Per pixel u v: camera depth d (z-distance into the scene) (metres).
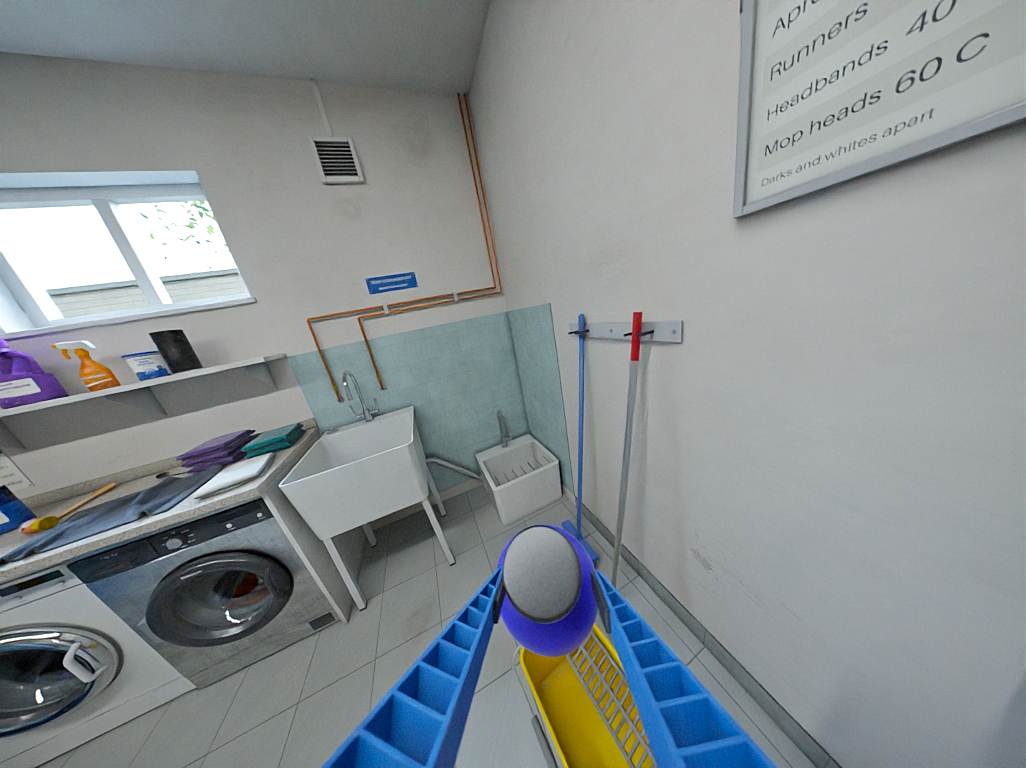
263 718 0.866
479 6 0.972
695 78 0.463
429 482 1.626
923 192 0.291
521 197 1.179
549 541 0.117
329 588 1.088
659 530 0.924
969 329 0.288
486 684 0.864
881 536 0.401
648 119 0.564
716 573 0.734
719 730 0.053
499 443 1.965
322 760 0.751
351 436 1.410
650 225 0.638
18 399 0.876
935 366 0.316
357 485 1.037
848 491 0.426
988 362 0.282
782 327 0.454
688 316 0.615
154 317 1.078
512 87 0.996
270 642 1.039
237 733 0.837
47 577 0.732
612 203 0.725
